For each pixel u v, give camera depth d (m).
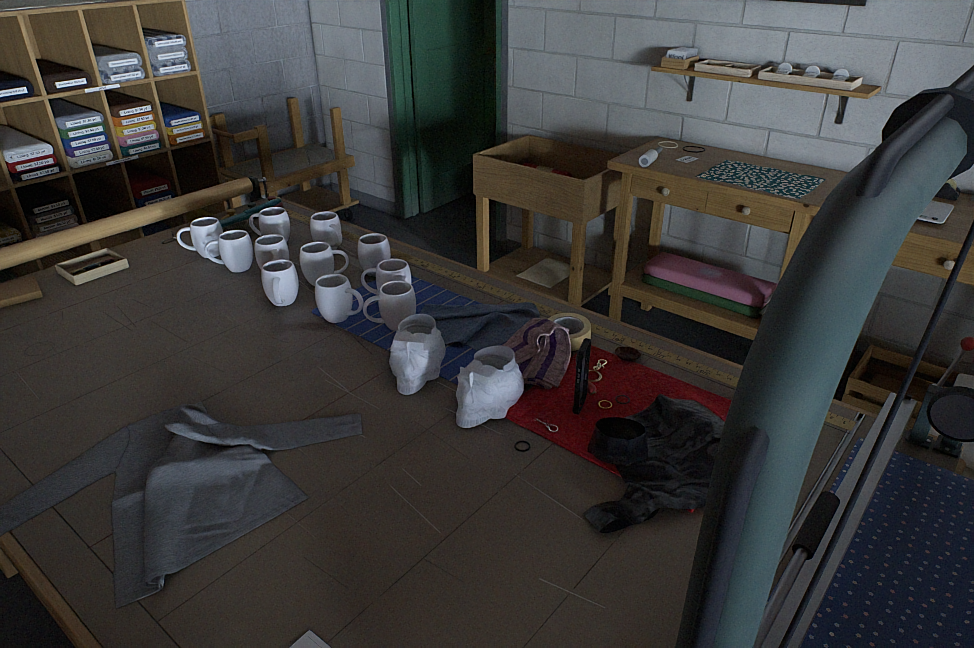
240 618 1.062
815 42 2.785
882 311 3.028
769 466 0.167
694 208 2.926
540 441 1.417
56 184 3.403
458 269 2.111
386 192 4.869
